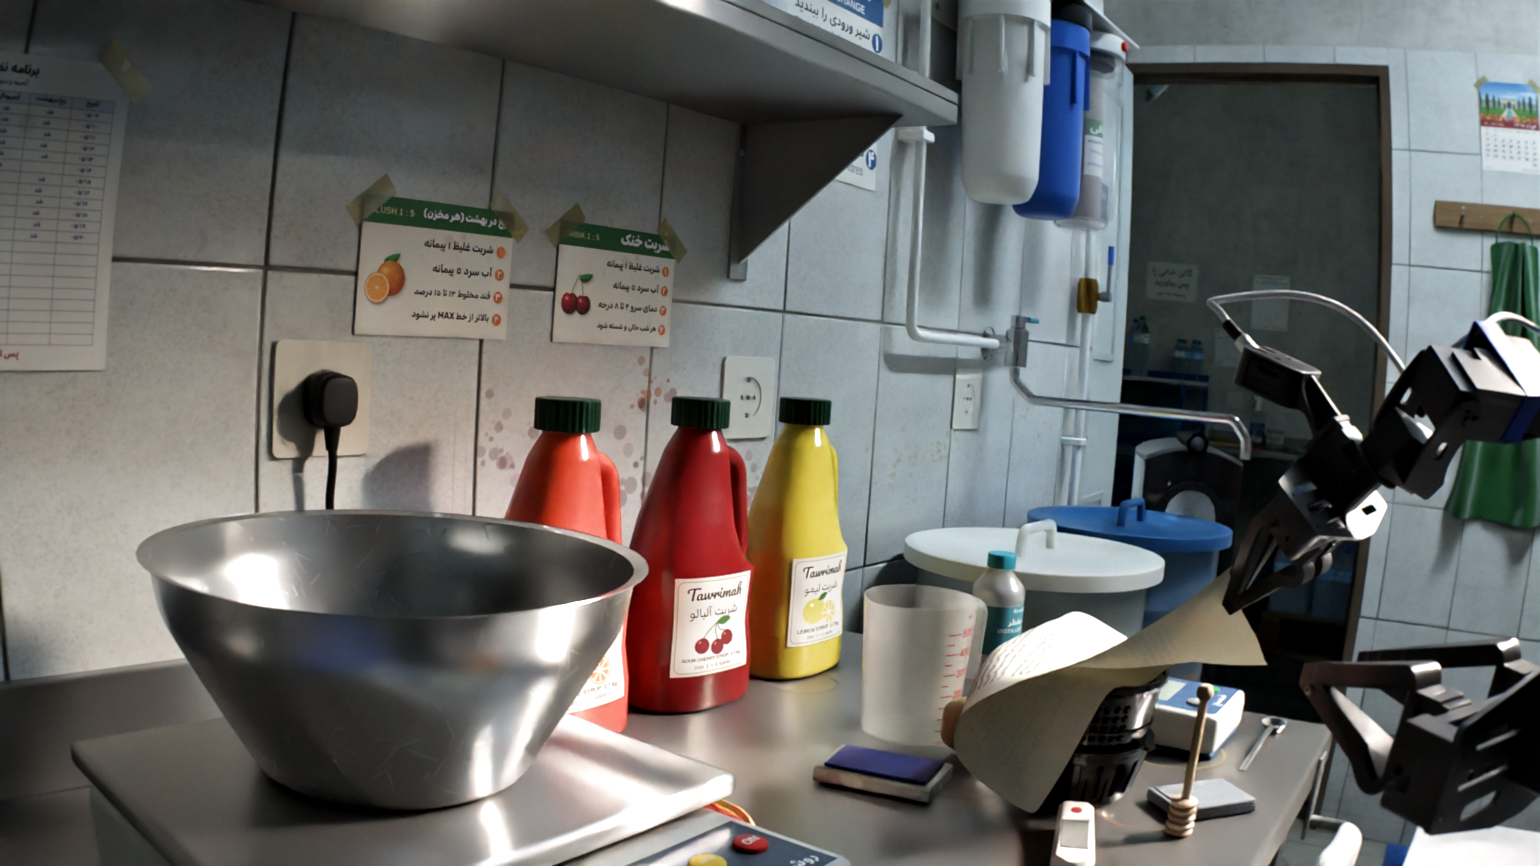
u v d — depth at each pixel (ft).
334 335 2.553
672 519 3.046
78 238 1.984
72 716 2.022
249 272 2.345
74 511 2.047
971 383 5.153
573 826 1.607
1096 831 2.351
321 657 1.364
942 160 4.774
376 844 1.459
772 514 3.454
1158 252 19.391
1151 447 7.897
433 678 1.414
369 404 2.643
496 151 2.884
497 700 1.498
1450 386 1.831
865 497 4.529
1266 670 13.917
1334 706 1.304
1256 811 2.430
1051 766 2.318
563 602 2.019
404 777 1.512
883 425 4.582
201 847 1.347
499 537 2.125
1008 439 5.573
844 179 4.172
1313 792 2.831
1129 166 9.444
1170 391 19.367
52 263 1.943
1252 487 18.460
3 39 1.762
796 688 3.397
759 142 3.651
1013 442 5.625
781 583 3.439
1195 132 18.800
